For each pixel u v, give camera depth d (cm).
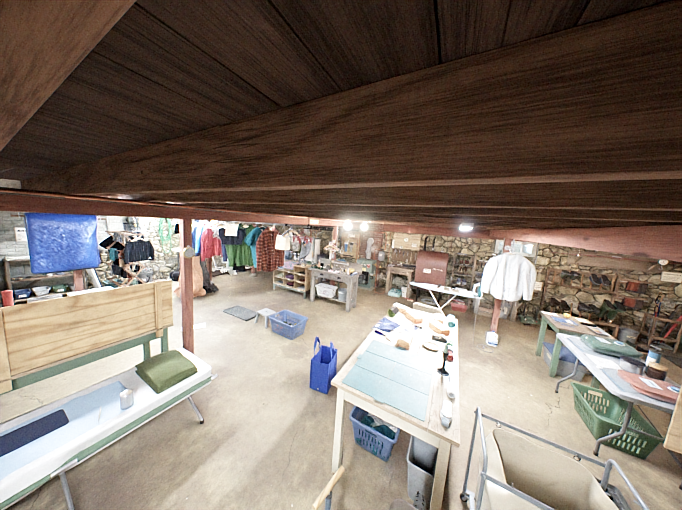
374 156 40.6
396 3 25.5
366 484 163.2
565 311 480.6
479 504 113.5
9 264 414.7
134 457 171.0
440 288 405.4
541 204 59.1
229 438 190.4
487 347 370.4
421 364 183.0
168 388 181.1
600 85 26.0
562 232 174.3
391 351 199.2
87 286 483.0
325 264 552.8
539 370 316.1
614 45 25.2
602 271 447.9
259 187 57.0
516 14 25.9
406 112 37.2
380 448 178.9
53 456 126.0
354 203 87.0
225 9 27.6
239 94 46.4
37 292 427.3
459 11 26.0
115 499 145.5
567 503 128.2
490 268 355.1
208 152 66.6
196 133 69.0
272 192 109.1
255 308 468.0
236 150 60.0
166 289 227.7
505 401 253.2
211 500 148.2
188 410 214.9
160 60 37.6
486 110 31.7
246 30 30.5
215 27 30.3
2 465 121.0
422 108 35.9
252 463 172.2
